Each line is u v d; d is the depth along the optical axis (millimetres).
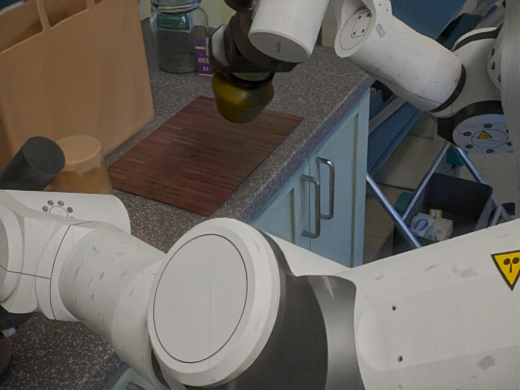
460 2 1615
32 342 806
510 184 2416
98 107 1089
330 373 274
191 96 1300
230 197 1027
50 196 529
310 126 1189
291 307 295
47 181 543
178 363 312
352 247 1645
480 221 1990
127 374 880
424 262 282
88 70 1049
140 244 444
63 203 527
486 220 2106
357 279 301
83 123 1067
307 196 1290
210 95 1300
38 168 529
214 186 1046
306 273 325
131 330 383
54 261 446
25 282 449
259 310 295
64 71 1004
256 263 303
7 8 1288
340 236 1552
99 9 1038
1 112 925
